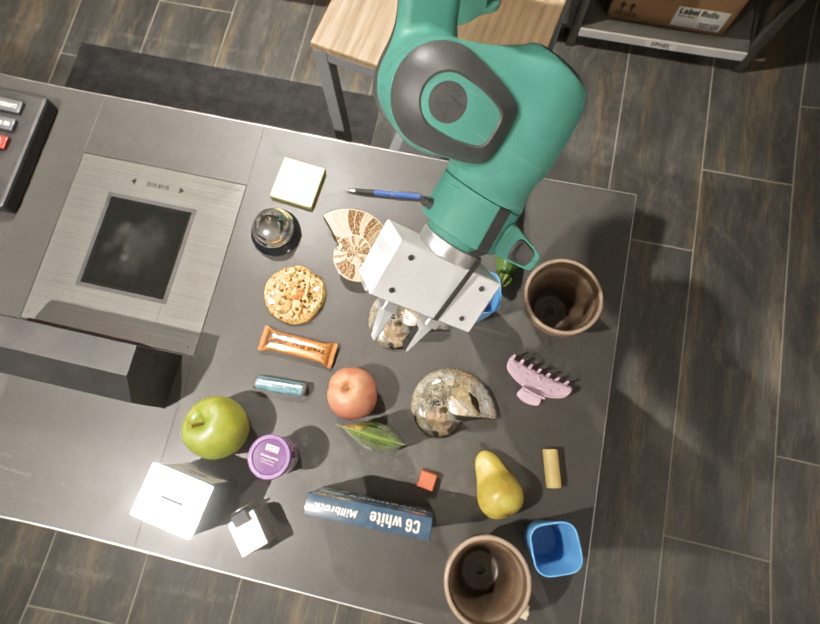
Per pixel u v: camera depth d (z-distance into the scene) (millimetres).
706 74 2038
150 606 1677
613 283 917
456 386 862
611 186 1947
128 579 1697
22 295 949
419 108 463
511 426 868
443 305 578
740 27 1963
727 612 1619
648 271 1869
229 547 841
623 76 2048
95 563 1711
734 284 1848
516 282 923
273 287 924
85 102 1035
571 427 864
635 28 1979
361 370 842
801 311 1819
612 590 1642
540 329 818
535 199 957
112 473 873
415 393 875
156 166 998
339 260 914
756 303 1830
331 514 732
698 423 1746
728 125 1986
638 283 1860
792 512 1676
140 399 814
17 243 972
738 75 2032
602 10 2002
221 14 2177
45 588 1701
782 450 1719
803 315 1815
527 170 508
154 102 2089
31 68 2147
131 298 941
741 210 1908
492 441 863
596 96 2033
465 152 485
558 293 898
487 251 538
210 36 2154
